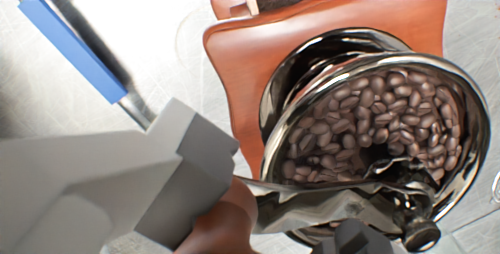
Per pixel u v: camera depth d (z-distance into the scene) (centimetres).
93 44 28.1
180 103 6.1
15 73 28.6
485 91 34.2
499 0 29.1
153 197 5.2
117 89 28.6
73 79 29.5
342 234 7.3
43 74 29.0
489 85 33.9
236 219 7.3
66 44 25.6
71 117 31.5
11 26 26.4
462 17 29.7
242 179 8.6
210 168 5.2
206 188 5.2
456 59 32.0
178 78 30.6
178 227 5.6
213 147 5.7
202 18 28.0
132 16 27.3
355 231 7.0
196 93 31.5
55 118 31.3
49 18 24.2
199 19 28.0
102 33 27.7
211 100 32.0
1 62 27.9
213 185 5.2
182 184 5.2
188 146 5.3
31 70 28.6
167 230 5.7
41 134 32.0
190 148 5.3
